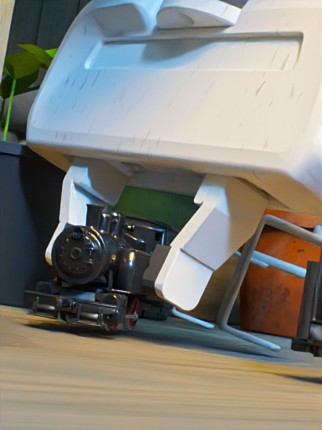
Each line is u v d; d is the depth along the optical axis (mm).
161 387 233
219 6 440
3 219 545
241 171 395
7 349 277
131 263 409
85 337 388
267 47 419
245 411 209
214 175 415
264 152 386
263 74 408
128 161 458
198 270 418
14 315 458
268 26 420
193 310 907
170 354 367
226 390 251
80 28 523
